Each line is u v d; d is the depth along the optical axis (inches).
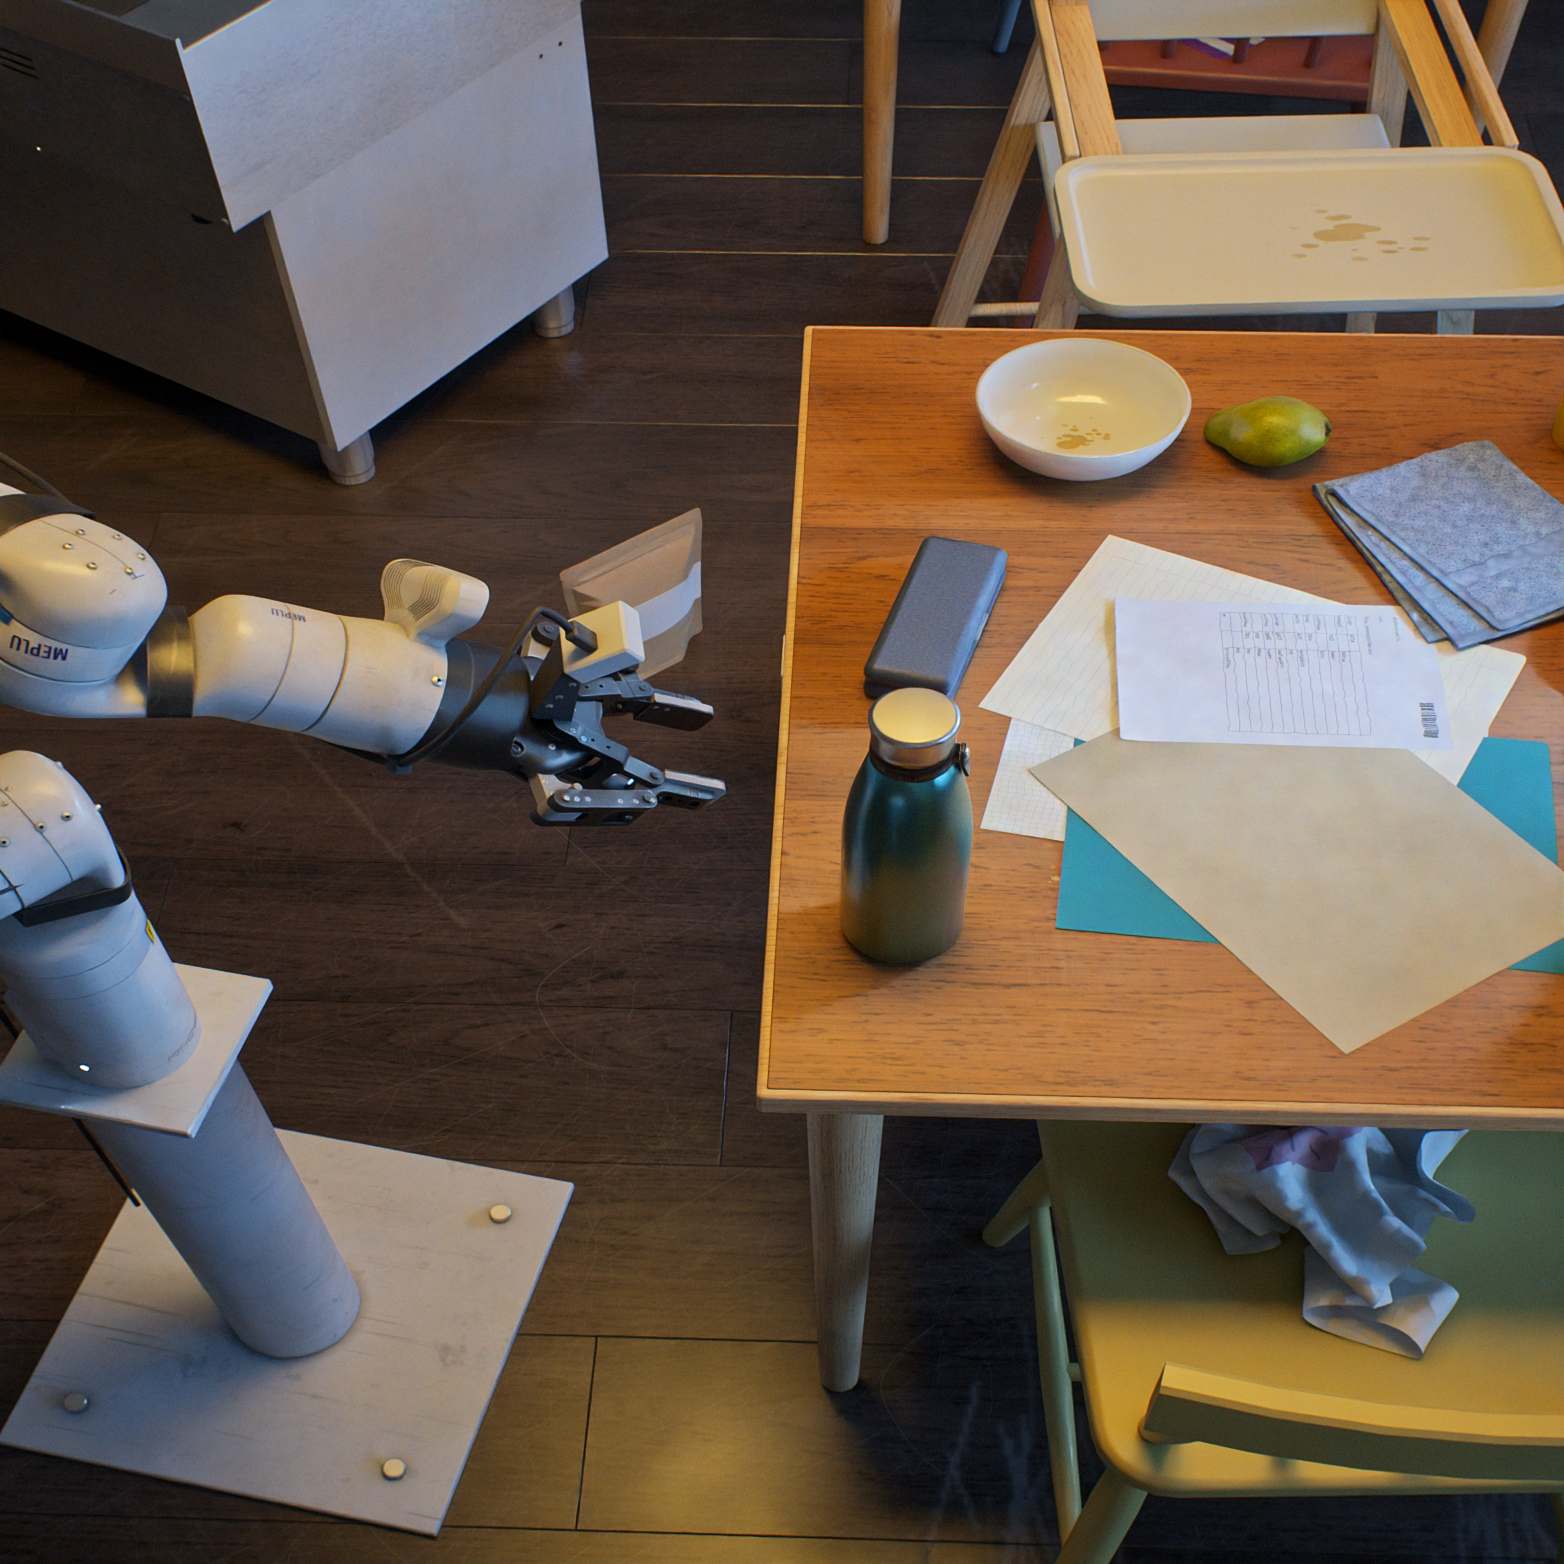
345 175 92.43
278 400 101.98
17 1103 58.25
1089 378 67.49
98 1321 78.01
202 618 41.83
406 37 90.78
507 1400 76.43
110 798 94.16
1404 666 60.89
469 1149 82.89
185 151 86.40
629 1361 77.32
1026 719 59.85
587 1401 76.37
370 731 42.70
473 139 97.97
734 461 107.54
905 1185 81.70
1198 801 57.87
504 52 96.39
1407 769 58.50
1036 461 64.08
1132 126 90.11
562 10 98.03
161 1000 56.25
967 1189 81.57
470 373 112.05
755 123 126.07
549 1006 87.05
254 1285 70.73
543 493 106.21
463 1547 73.12
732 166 123.38
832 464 66.63
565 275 109.72
